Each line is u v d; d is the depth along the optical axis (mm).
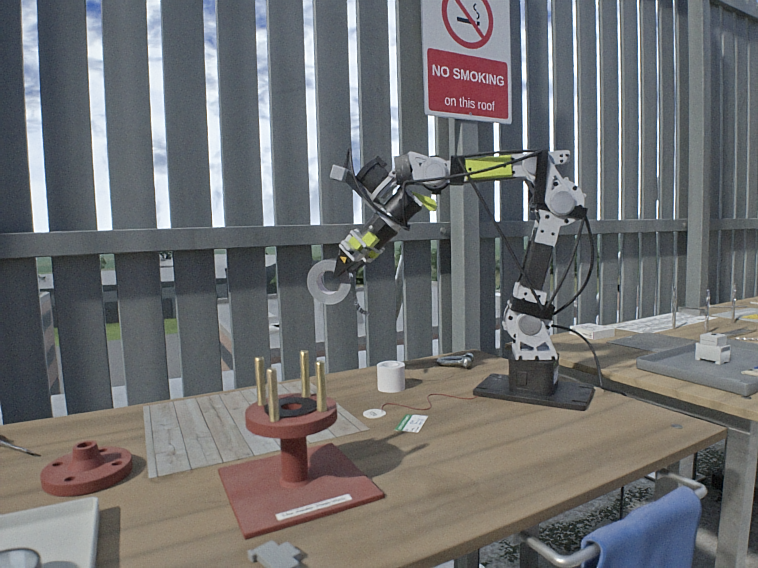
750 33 2140
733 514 866
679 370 977
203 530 522
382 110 1286
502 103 1354
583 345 1301
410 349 1383
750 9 2076
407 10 1298
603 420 792
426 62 1230
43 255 931
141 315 1051
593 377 1145
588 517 1821
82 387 1006
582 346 1291
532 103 1529
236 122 1115
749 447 840
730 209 2138
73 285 985
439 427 792
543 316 879
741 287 2235
